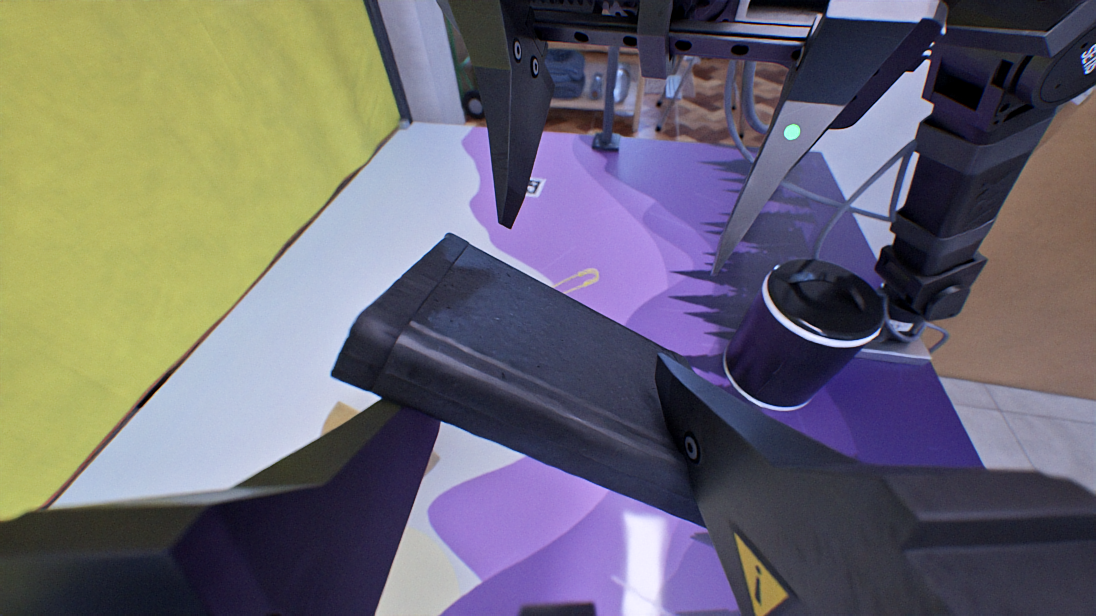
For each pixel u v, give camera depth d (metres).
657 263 0.630
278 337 0.539
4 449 0.368
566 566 0.366
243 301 0.582
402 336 0.086
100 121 0.407
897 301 0.474
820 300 0.383
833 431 0.449
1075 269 1.017
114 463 0.430
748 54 0.140
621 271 0.619
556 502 0.402
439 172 0.810
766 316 0.399
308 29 0.647
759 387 0.450
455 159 0.843
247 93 0.563
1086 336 1.166
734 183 0.778
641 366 0.150
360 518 0.078
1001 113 0.255
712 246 0.656
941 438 0.443
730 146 0.873
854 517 0.055
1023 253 1.013
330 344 0.531
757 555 0.078
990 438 1.280
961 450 0.434
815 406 0.469
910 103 0.931
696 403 0.097
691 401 0.100
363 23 0.781
